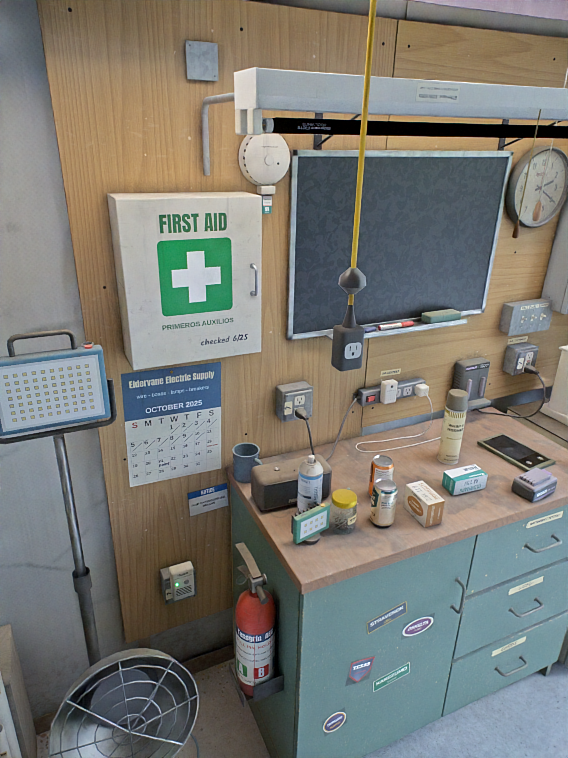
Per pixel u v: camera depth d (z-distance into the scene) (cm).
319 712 150.9
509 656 185.4
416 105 102.0
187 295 132.0
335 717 155.0
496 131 112.2
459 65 153.1
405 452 180.9
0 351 134.7
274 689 152.8
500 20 158.6
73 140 120.6
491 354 203.2
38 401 116.3
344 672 148.8
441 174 162.5
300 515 135.5
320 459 156.4
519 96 110.5
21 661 172.7
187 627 197.9
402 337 181.9
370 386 184.1
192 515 172.9
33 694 180.2
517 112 112.6
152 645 194.2
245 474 161.4
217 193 133.9
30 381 114.0
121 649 188.7
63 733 104.3
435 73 151.0
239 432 168.6
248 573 147.5
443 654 167.1
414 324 177.7
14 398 114.0
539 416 206.9
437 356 191.9
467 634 168.6
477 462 176.3
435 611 156.5
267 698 171.4
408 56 145.8
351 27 136.8
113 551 171.4
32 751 169.0
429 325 174.8
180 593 169.5
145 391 150.1
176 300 131.3
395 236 163.9
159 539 171.1
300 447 181.3
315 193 147.8
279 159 137.7
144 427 154.1
